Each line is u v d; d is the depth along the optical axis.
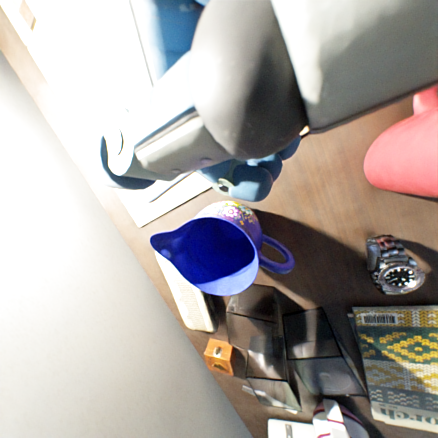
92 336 0.288
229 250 0.250
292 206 0.220
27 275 0.249
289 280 0.261
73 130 0.300
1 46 0.287
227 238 0.266
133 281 0.393
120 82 0.230
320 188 0.202
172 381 0.384
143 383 0.330
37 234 0.276
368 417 0.307
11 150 0.287
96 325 0.299
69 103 0.276
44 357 0.234
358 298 0.234
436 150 0.102
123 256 0.394
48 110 0.303
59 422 0.224
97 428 0.253
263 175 0.056
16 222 0.259
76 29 0.224
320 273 0.240
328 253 0.226
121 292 0.359
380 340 0.233
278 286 0.272
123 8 0.196
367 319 0.229
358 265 0.218
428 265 0.193
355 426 0.284
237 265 0.214
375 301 0.228
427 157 0.108
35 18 0.243
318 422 0.307
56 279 0.275
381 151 0.152
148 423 0.312
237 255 0.236
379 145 0.157
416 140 0.117
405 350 0.226
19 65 0.289
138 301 0.385
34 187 0.296
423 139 0.112
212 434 0.425
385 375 0.251
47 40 0.248
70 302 0.280
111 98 0.243
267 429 0.443
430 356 0.218
